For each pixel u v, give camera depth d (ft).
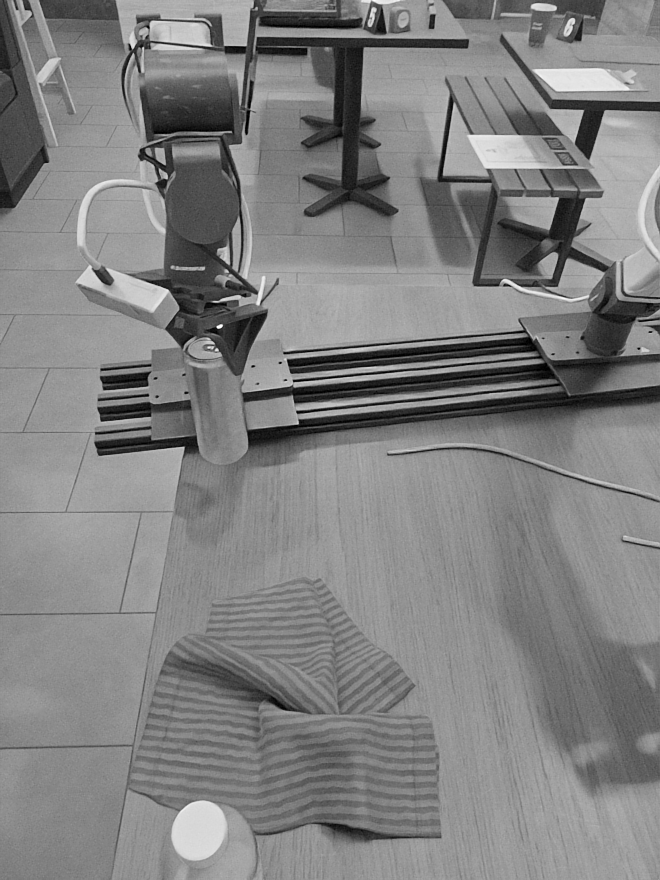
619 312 3.095
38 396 6.887
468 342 3.458
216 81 1.747
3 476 6.104
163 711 2.135
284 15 7.913
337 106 11.717
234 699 2.180
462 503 2.813
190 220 1.695
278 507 2.766
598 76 7.386
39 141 10.517
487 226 8.014
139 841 1.892
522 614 2.447
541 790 2.022
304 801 1.953
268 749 2.004
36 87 10.730
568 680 2.272
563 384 3.205
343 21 7.940
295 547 2.626
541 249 9.104
